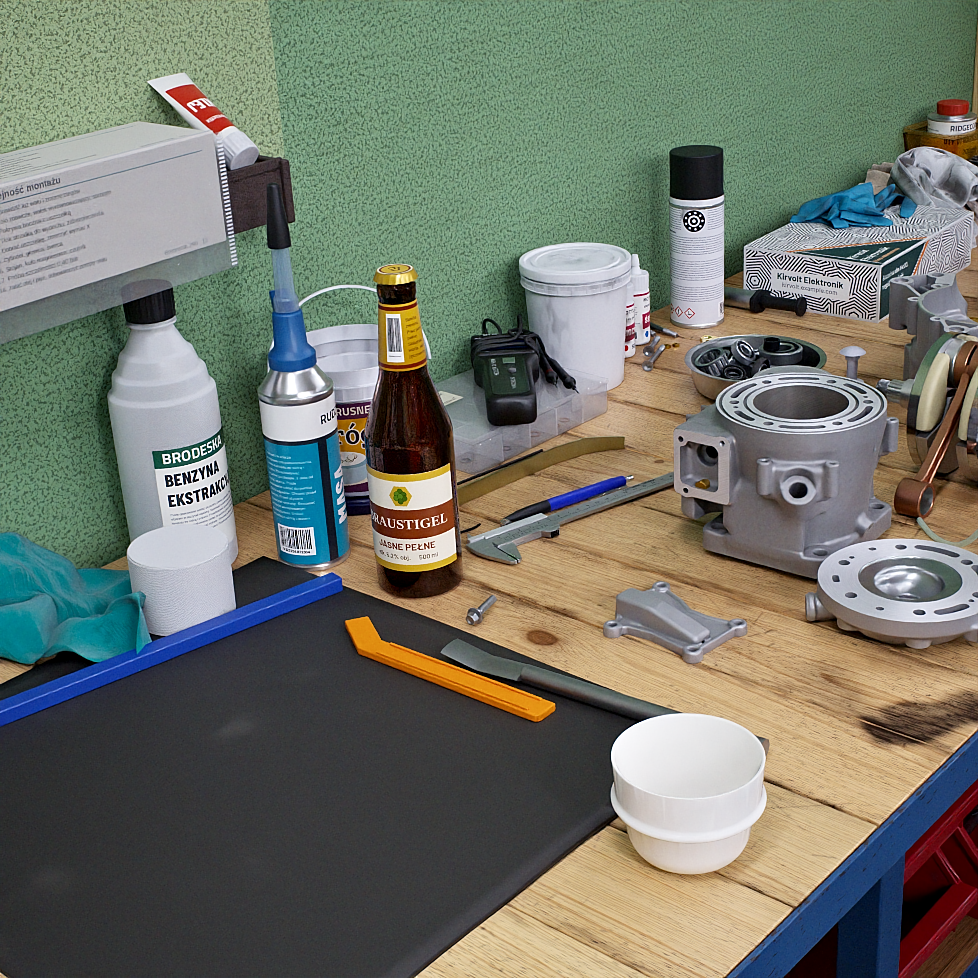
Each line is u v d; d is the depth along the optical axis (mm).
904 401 1396
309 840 963
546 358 1609
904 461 1423
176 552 1200
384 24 1431
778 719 1061
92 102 1223
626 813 906
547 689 1095
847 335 1730
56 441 1269
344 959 866
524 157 1616
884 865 961
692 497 1259
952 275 1598
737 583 1235
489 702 1088
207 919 902
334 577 1248
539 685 1097
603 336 1590
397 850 950
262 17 1327
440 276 1562
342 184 1437
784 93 1952
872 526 1261
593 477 1431
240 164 1239
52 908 919
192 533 1229
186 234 1203
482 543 1312
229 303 1370
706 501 1273
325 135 1408
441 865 934
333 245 1446
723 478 1229
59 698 1121
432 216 1534
